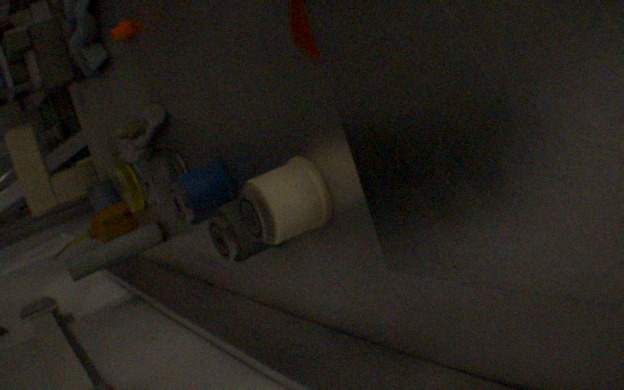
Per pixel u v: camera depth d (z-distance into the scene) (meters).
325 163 0.568
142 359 0.866
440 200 0.332
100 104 1.252
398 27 0.309
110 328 1.067
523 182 0.276
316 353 0.633
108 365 0.881
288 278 0.737
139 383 0.780
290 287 0.742
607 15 0.209
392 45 0.318
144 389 0.756
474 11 0.263
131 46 0.935
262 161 0.679
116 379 0.817
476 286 0.449
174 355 0.845
